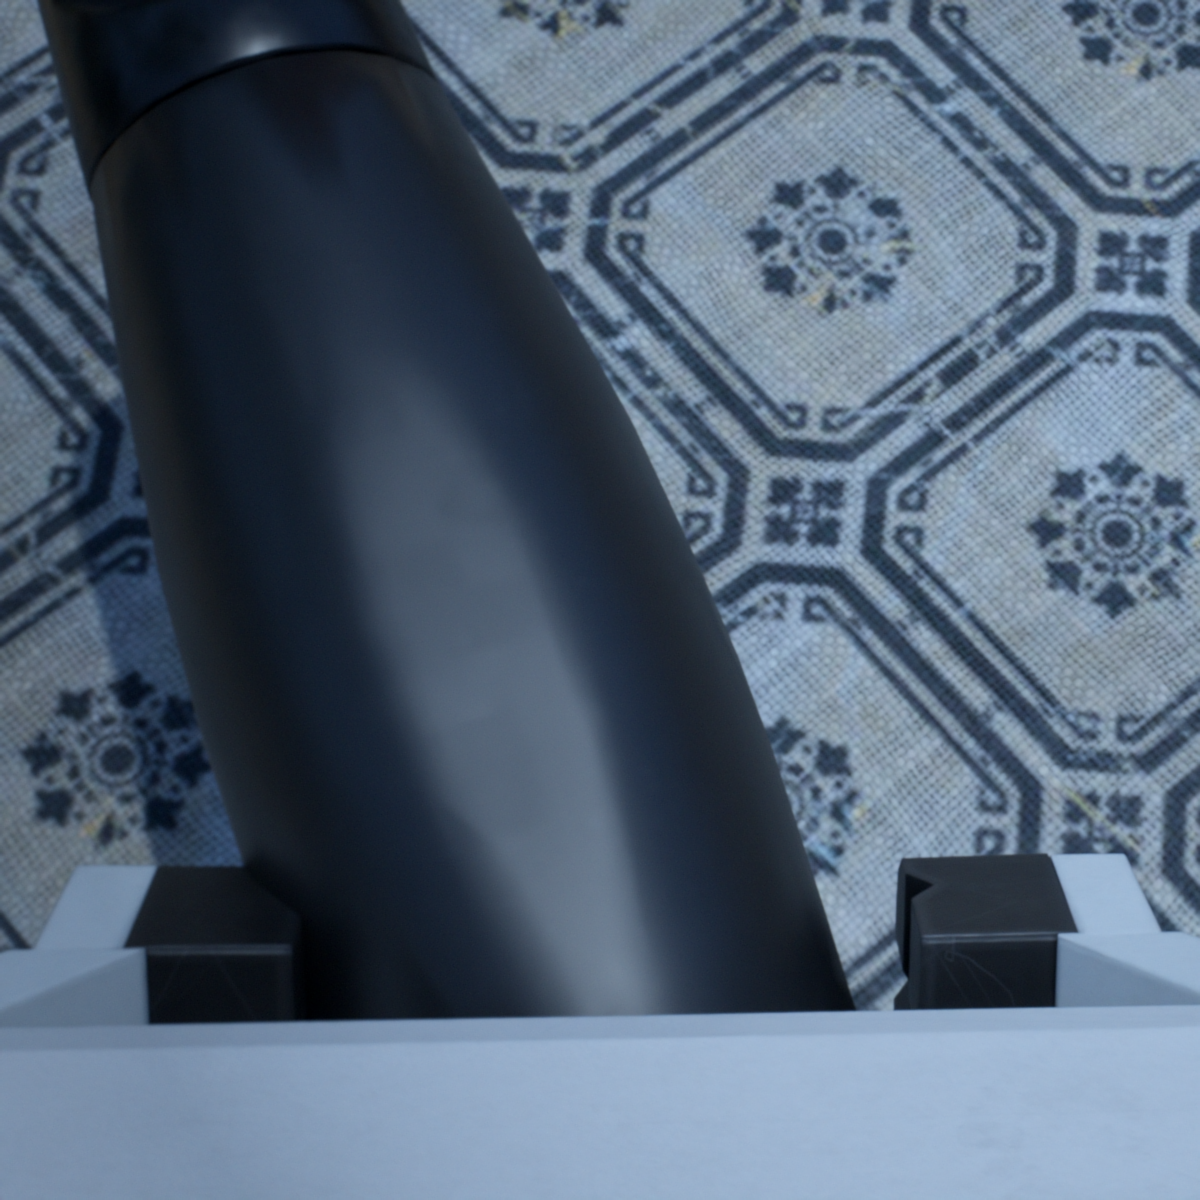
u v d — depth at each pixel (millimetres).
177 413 190
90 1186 126
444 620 181
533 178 289
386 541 182
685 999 175
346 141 195
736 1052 141
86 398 277
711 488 277
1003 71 297
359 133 196
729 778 184
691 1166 130
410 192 194
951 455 279
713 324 284
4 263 283
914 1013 148
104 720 265
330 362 186
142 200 195
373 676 179
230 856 260
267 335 188
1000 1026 145
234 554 185
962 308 286
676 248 287
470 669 180
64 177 287
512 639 181
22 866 259
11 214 285
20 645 267
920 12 299
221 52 197
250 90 195
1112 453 280
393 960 176
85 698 266
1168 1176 130
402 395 186
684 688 185
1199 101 296
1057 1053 142
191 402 189
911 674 270
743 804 184
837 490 277
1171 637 273
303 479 184
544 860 176
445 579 182
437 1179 127
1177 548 277
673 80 294
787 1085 137
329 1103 134
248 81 196
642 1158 130
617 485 190
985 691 270
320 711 180
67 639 268
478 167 202
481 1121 133
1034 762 267
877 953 260
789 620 272
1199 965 176
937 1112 135
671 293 285
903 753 267
